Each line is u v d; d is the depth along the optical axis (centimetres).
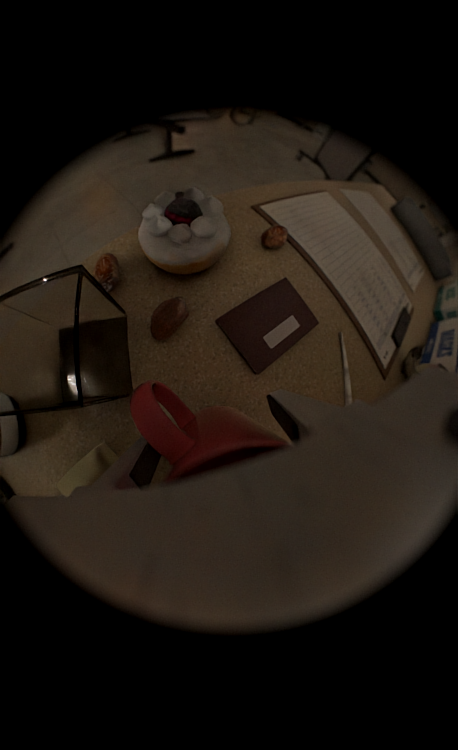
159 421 6.5
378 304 20.9
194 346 15.2
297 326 16.6
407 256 27.4
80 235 74.6
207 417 10.9
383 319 20.9
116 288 13.9
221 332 15.8
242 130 115.4
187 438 7.0
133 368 14.0
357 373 19.3
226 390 15.6
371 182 178.1
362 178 168.7
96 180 75.6
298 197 19.3
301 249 18.4
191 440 7.1
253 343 15.5
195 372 15.1
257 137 118.6
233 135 110.2
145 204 85.2
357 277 20.2
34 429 11.1
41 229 65.6
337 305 19.2
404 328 21.3
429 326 27.0
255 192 18.1
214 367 15.5
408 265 26.7
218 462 14.7
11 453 8.6
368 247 22.1
